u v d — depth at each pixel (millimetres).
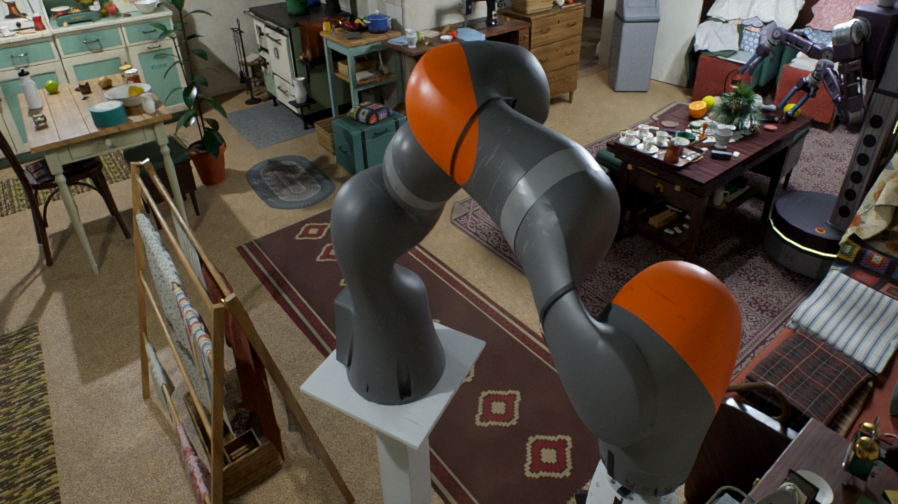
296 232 3602
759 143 3019
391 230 1055
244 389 1992
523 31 4570
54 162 2935
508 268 3238
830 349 1917
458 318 2889
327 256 3373
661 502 583
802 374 1844
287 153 4602
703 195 2823
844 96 2676
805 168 4146
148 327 2898
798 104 3041
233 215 3807
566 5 4937
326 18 4652
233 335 1682
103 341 2821
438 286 3109
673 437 509
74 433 2364
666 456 530
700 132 3107
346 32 4377
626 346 490
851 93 2640
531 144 628
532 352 2677
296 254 3399
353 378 1254
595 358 499
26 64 4320
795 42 3180
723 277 3110
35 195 3441
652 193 3076
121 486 2155
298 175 4260
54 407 2481
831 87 2803
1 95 4293
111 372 2645
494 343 2733
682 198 2931
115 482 2170
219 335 1450
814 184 3945
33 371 2656
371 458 2229
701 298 499
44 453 2280
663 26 5591
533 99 740
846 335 2004
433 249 3415
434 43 4143
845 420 1742
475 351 1349
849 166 2856
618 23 5434
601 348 496
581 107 5281
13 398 2523
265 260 3355
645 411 479
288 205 3888
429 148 707
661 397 482
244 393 2001
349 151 4080
